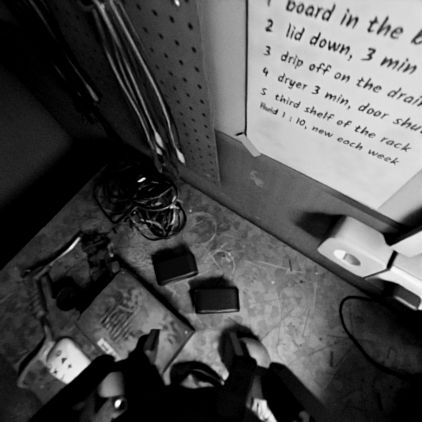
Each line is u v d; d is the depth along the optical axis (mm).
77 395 122
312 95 260
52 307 630
